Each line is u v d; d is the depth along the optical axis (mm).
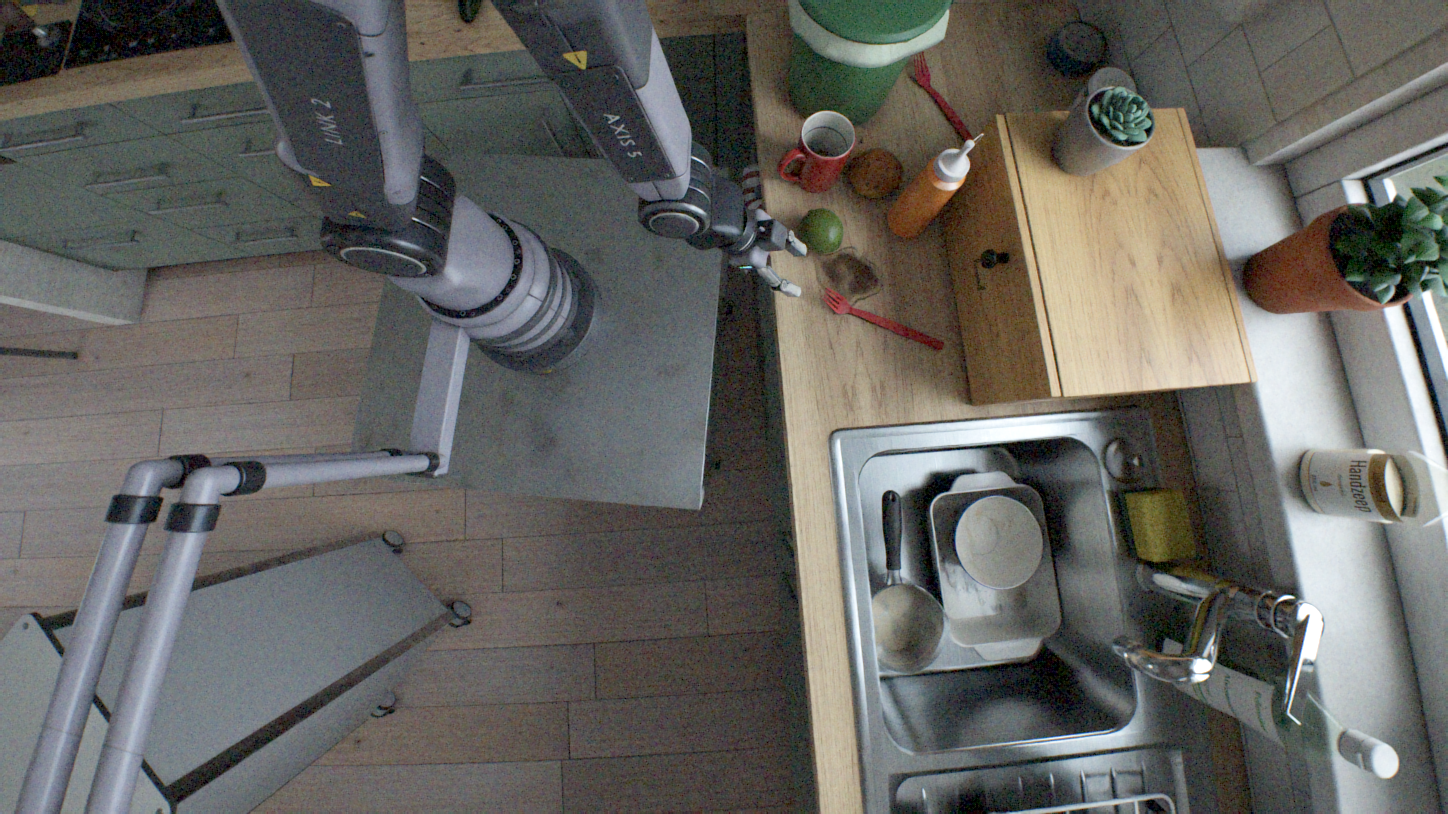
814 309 680
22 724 627
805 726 948
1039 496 742
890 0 531
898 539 710
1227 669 502
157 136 955
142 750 223
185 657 786
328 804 1373
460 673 1439
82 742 624
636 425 698
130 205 1192
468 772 1389
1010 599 762
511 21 178
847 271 688
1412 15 380
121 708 219
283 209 1301
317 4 162
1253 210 531
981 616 758
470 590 1481
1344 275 432
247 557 1502
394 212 316
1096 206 522
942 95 739
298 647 960
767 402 1296
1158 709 582
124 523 248
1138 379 488
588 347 709
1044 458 735
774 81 745
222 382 1605
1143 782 571
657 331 722
